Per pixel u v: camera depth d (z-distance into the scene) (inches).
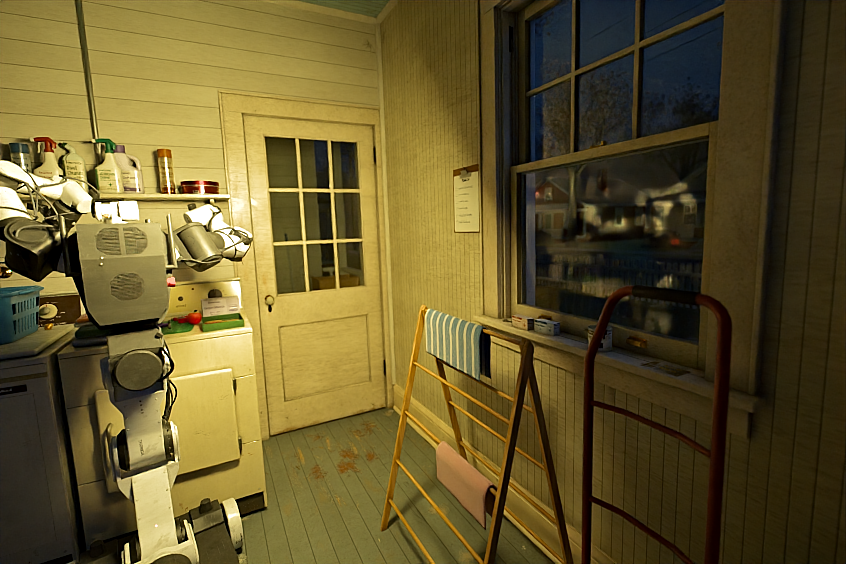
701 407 42.50
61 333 69.73
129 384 44.58
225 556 58.65
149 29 85.77
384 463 92.05
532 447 67.91
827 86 32.40
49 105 79.60
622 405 51.75
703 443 43.28
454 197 82.04
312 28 100.75
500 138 68.59
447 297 88.64
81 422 62.63
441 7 80.86
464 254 81.19
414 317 104.46
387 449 97.82
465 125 77.05
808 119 33.58
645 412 48.98
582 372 56.20
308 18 100.11
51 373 60.53
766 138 35.27
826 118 32.61
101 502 64.78
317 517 75.48
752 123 36.39
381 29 107.20
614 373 51.61
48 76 79.14
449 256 86.40
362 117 107.90
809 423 35.23
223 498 73.25
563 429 61.25
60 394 62.91
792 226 35.10
